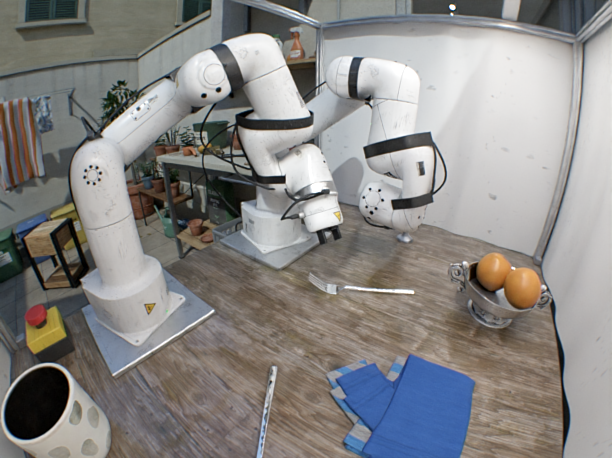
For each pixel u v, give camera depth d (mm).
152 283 342
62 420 127
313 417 258
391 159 411
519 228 579
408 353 341
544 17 913
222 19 1553
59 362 262
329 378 307
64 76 1756
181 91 313
